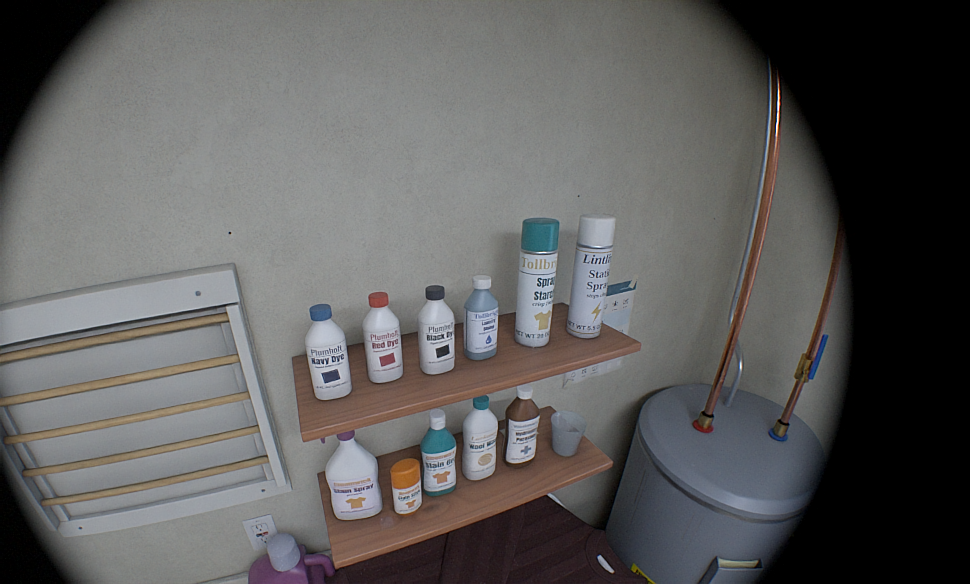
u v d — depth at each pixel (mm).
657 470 867
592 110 759
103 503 704
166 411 647
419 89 636
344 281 718
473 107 678
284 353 731
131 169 536
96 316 547
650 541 906
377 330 593
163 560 813
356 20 564
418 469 710
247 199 611
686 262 1033
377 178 669
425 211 721
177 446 678
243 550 879
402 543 692
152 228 577
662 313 1074
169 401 680
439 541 940
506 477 820
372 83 608
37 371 576
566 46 689
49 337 567
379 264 729
